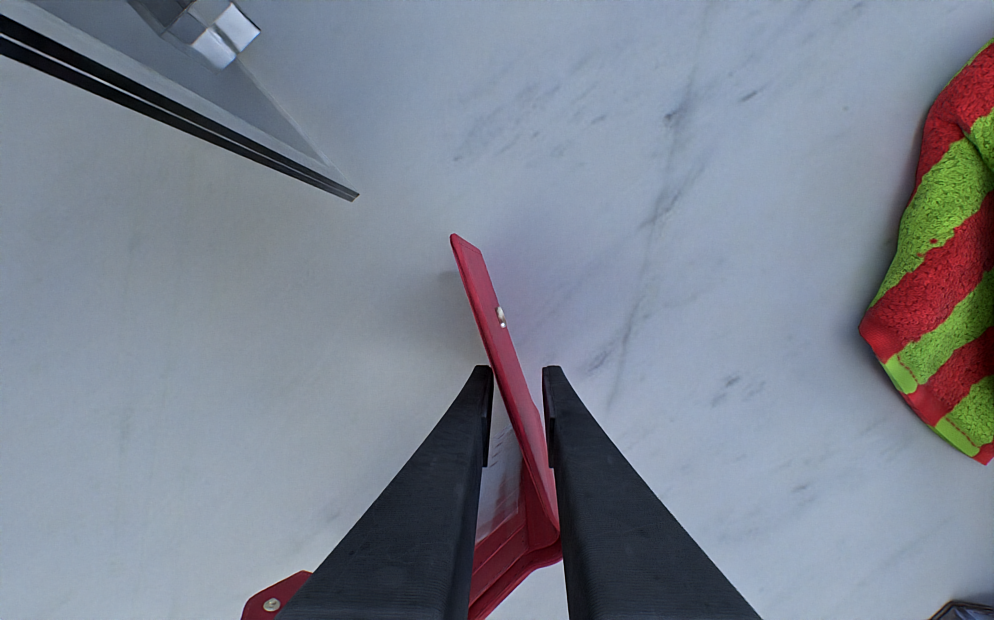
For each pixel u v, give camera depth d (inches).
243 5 6.46
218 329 6.90
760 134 6.49
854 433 6.87
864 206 6.56
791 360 6.79
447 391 6.93
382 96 6.54
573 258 6.71
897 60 6.37
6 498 7.22
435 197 6.66
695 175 6.56
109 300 6.89
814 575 7.09
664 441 6.94
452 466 2.89
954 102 5.79
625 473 2.80
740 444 6.92
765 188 6.56
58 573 7.33
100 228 6.79
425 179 6.64
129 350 6.96
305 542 7.20
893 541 7.02
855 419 6.85
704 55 6.41
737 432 6.90
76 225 6.80
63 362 7.00
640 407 6.90
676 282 6.71
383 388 6.94
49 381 7.03
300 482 7.11
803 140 6.49
